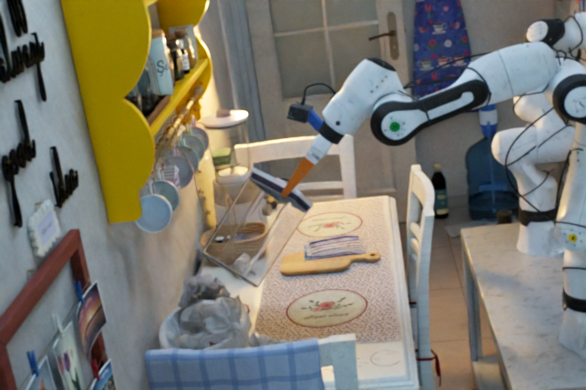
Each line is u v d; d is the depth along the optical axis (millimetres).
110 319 1867
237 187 2779
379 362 2014
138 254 2123
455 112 1898
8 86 1471
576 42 2621
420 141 4721
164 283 2334
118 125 1843
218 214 2833
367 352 2063
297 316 2277
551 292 2457
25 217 1485
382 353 2049
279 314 2301
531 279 2546
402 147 4577
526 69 1900
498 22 4478
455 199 4814
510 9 4452
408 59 4573
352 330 2169
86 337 1639
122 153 1864
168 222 1974
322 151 1982
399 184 4649
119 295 1945
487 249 2778
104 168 1879
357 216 2878
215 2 3575
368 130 4565
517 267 2631
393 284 2375
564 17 4243
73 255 1656
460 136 4697
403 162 4604
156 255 2283
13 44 1510
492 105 4439
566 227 1994
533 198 2644
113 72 1805
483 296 2488
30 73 1572
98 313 1707
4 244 1394
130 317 2008
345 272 2488
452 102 1891
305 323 2235
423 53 4432
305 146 3216
